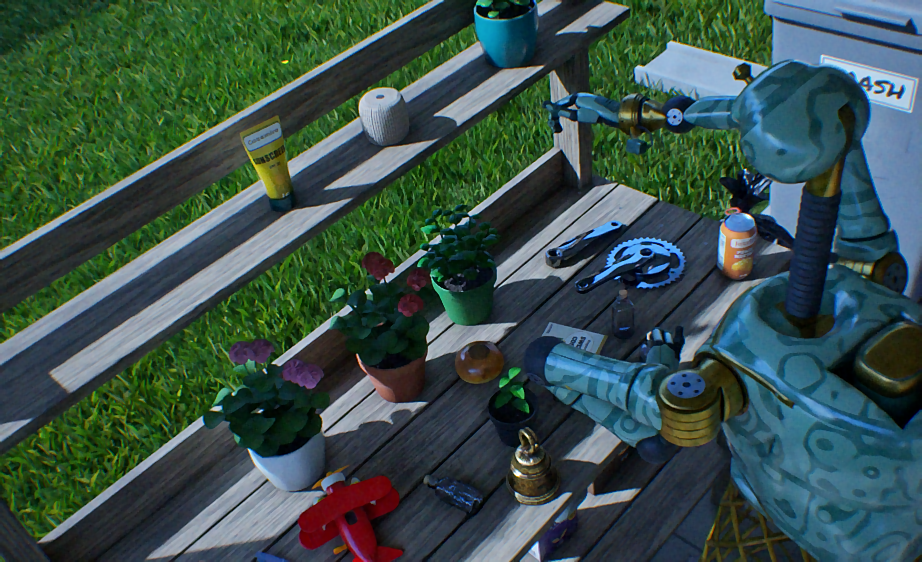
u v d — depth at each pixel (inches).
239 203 55.13
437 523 56.79
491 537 55.58
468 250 67.94
